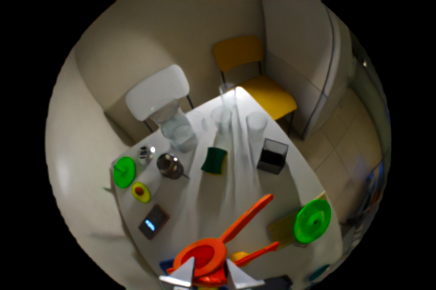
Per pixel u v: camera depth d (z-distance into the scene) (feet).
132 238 1.429
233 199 1.506
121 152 2.708
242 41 2.841
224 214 1.442
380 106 1.642
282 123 4.555
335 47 1.205
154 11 1.384
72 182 0.760
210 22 2.214
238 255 1.066
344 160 3.513
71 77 0.810
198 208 1.508
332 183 3.317
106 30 0.955
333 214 1.129
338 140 3.895
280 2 1.365
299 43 2.121
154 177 1.745
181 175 1.688
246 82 3.559
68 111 0.936
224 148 1.795
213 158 1.659
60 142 0.633
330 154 3.759
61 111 0.653
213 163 1.632
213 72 3.421
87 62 1.217
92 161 1.504
